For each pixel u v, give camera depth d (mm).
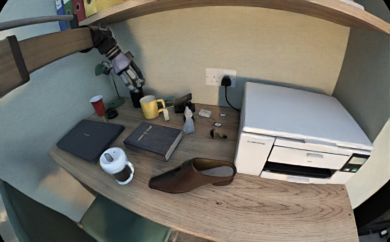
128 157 516
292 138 314
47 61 174
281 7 366
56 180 582
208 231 306
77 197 719
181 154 522
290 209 321
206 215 342
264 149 354
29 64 134
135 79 497
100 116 768
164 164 488
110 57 429
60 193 599
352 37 330
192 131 614
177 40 634
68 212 635
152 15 582
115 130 611
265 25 481
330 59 449
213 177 370
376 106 250
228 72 651
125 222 529
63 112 619
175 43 646
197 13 532
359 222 459
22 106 388
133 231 495
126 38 691
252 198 369
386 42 170
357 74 338
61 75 566
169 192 397
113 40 414
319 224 263
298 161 338
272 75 598
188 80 750
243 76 648
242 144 366
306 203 323
